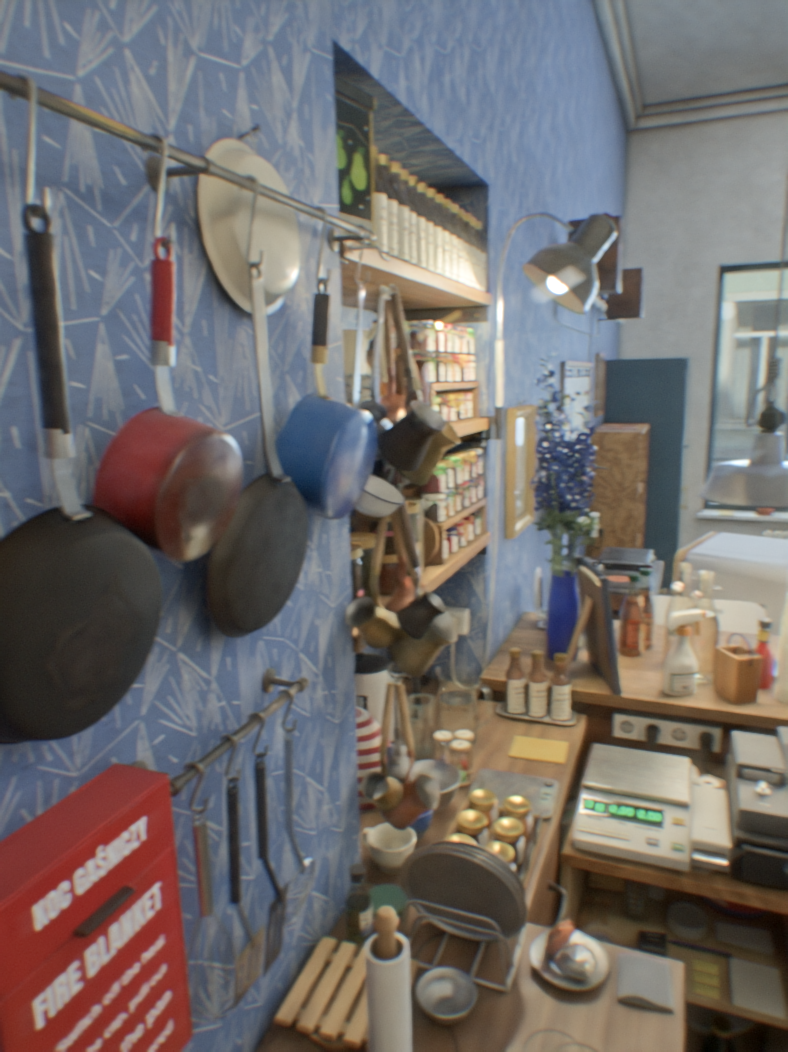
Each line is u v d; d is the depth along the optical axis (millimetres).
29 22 580
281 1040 1008
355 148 1157
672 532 4664
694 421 5332
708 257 5091
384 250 1271
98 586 576
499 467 2140
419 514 1593
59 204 617
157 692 770
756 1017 1524
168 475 632
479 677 2152
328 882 1195
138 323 713
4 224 569
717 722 1897
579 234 1606
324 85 1033
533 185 2359
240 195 798
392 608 1259
